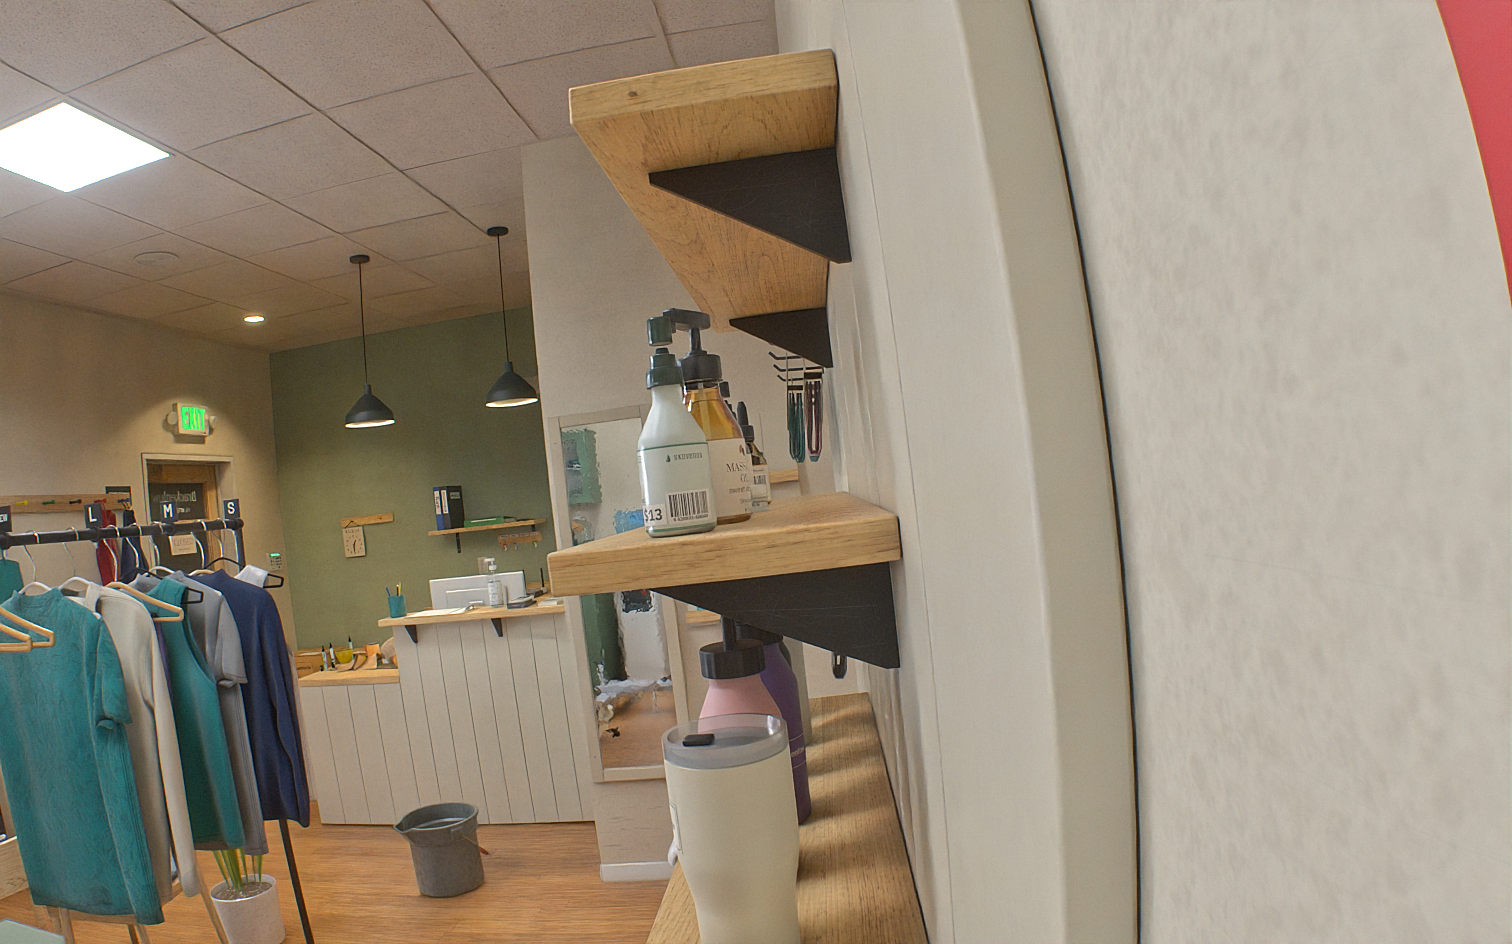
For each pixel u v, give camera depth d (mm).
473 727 3907
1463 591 71
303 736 2135
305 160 3047
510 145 3280
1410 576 80
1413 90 68
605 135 535
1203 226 122
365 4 2127
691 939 593
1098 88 154
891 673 708
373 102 2709
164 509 1976
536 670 3894
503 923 2864
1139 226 147
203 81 2304
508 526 5745
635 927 2783
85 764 1480
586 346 3251
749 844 522
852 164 496
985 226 188
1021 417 180
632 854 3188
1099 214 167
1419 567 78
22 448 3711
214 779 1784
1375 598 87
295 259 4185
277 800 2051
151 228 3347
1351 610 92
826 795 868
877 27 311
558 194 3276
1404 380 78
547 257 3273
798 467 3176
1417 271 74
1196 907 143
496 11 2302
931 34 211
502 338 6061
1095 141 162
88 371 4261
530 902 3034
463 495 6055
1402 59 69
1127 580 177
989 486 223
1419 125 69
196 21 1991
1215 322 123
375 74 2525
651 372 555
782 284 1031
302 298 4922
